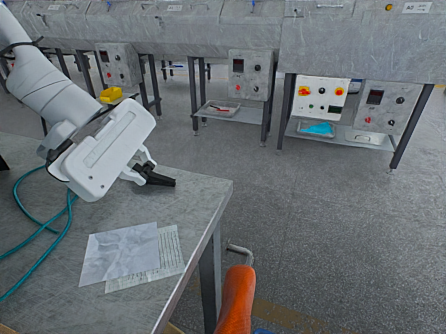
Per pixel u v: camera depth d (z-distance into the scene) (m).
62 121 0.371
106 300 0.293
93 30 2.161
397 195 1.714
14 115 2.966
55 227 0.386
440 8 1.331
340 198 1.694
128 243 0.358
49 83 0.357
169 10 1.887
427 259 1.303
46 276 0.319
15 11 2.356
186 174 0.497
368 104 1.658
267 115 2.116
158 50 2.108
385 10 1.407
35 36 2.413
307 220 1.533
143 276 0.316
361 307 1.106
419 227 1.479
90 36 2.202
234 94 1.943
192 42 1.920
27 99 0.357
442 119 2.737
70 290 0.303
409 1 1.356
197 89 3.700
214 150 2.236
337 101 1.734
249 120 2.196
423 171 1.942
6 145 0.604
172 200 0.434
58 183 0.478
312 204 1.649
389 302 1.123
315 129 2.130
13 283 0.312
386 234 1.437
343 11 1.471
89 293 0.300
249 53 1.746
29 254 0.347
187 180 0.481
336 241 1.400
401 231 1.455
